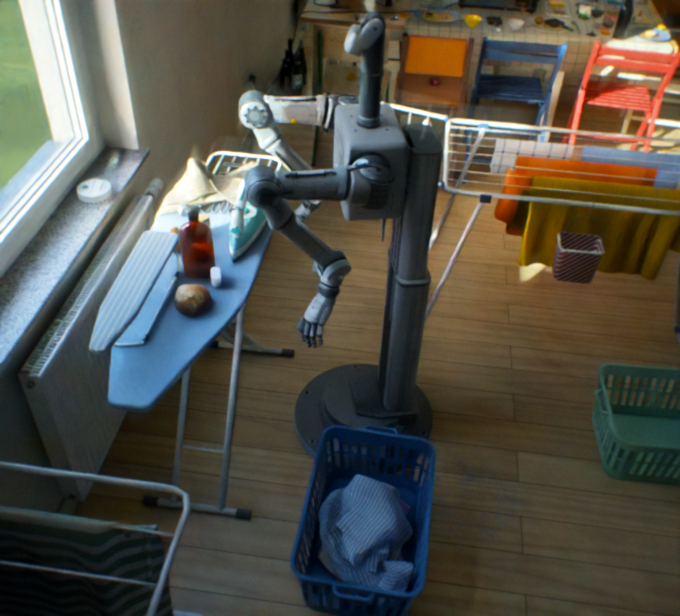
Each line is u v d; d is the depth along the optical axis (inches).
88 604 46.16
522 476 105.34
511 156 110.36
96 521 40.24
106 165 104.30
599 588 92.55
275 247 145.87
